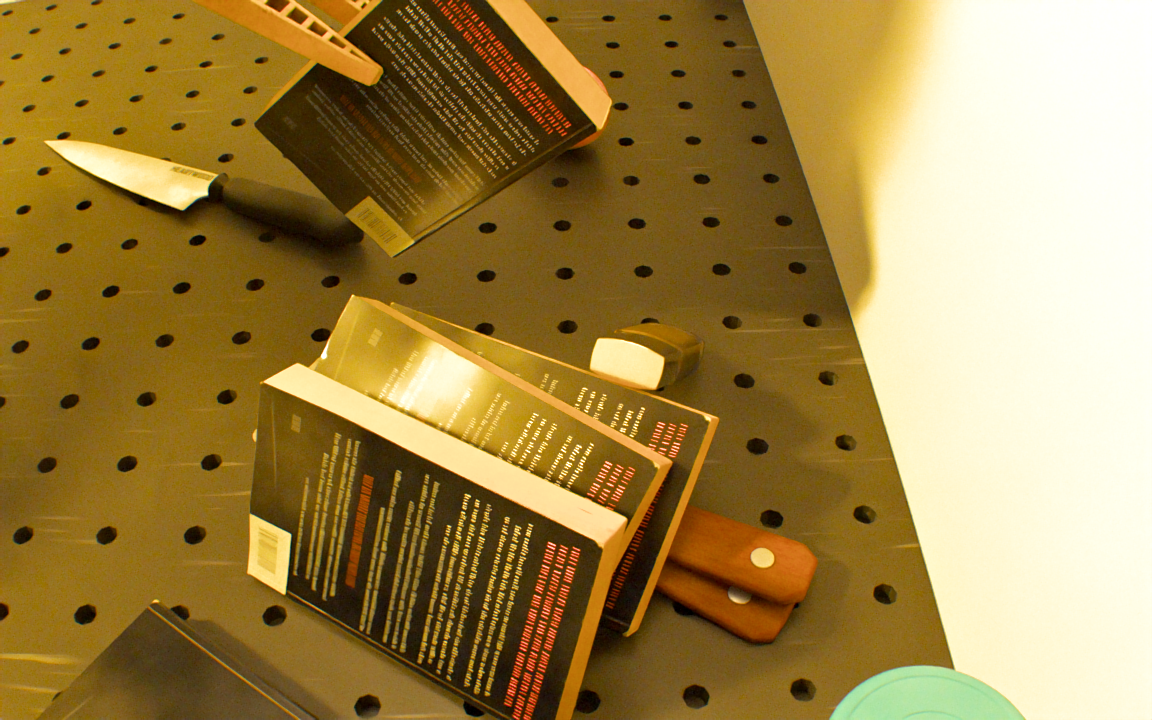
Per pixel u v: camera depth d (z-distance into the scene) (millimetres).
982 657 464
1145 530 324
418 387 527
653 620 522
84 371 644
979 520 469
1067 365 380
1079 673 369
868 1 597
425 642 487
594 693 497
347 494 486
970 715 273
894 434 591
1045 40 380
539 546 443
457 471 455
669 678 500
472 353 541
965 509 486
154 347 658
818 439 602
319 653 510
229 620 522
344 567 499
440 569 471
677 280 697
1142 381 326
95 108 863
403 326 533
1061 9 365
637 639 515
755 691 494
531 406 509
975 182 460
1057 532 390
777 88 851
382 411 483
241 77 888
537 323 670
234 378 639
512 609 458
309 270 708
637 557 506
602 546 428
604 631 518
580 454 498
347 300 686
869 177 619
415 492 467
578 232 732
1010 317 430
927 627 516
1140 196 321
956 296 490
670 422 517
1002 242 435
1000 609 444
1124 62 324
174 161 802
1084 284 364
